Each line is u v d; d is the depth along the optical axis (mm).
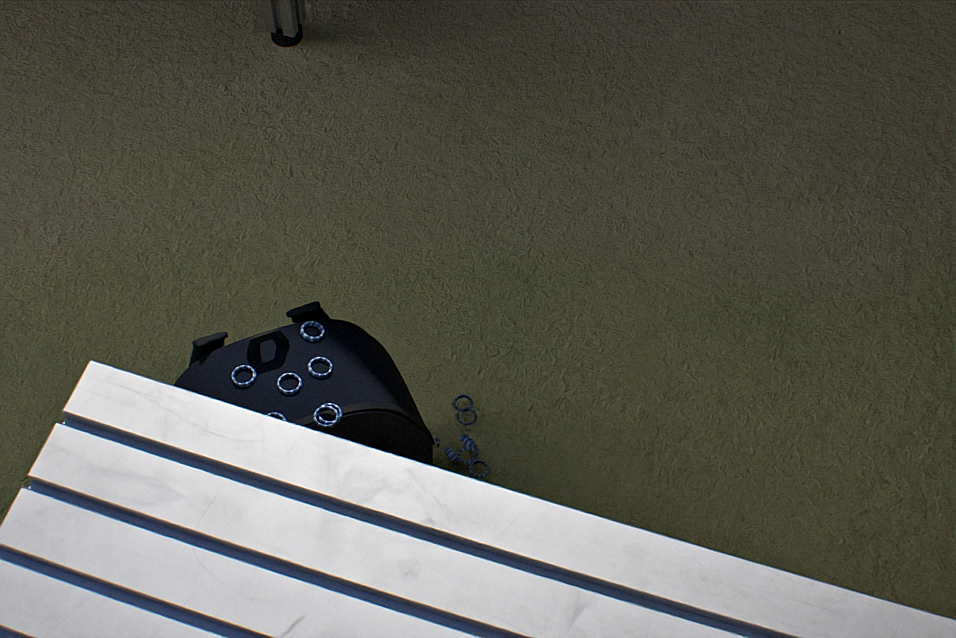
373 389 1518
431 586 949
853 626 941
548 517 974
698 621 954
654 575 956
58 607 935
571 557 961
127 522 966
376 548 961
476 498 980
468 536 967
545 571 968
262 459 989
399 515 973
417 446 1639
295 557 957
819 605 948
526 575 954
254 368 1495
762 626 940
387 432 1563
